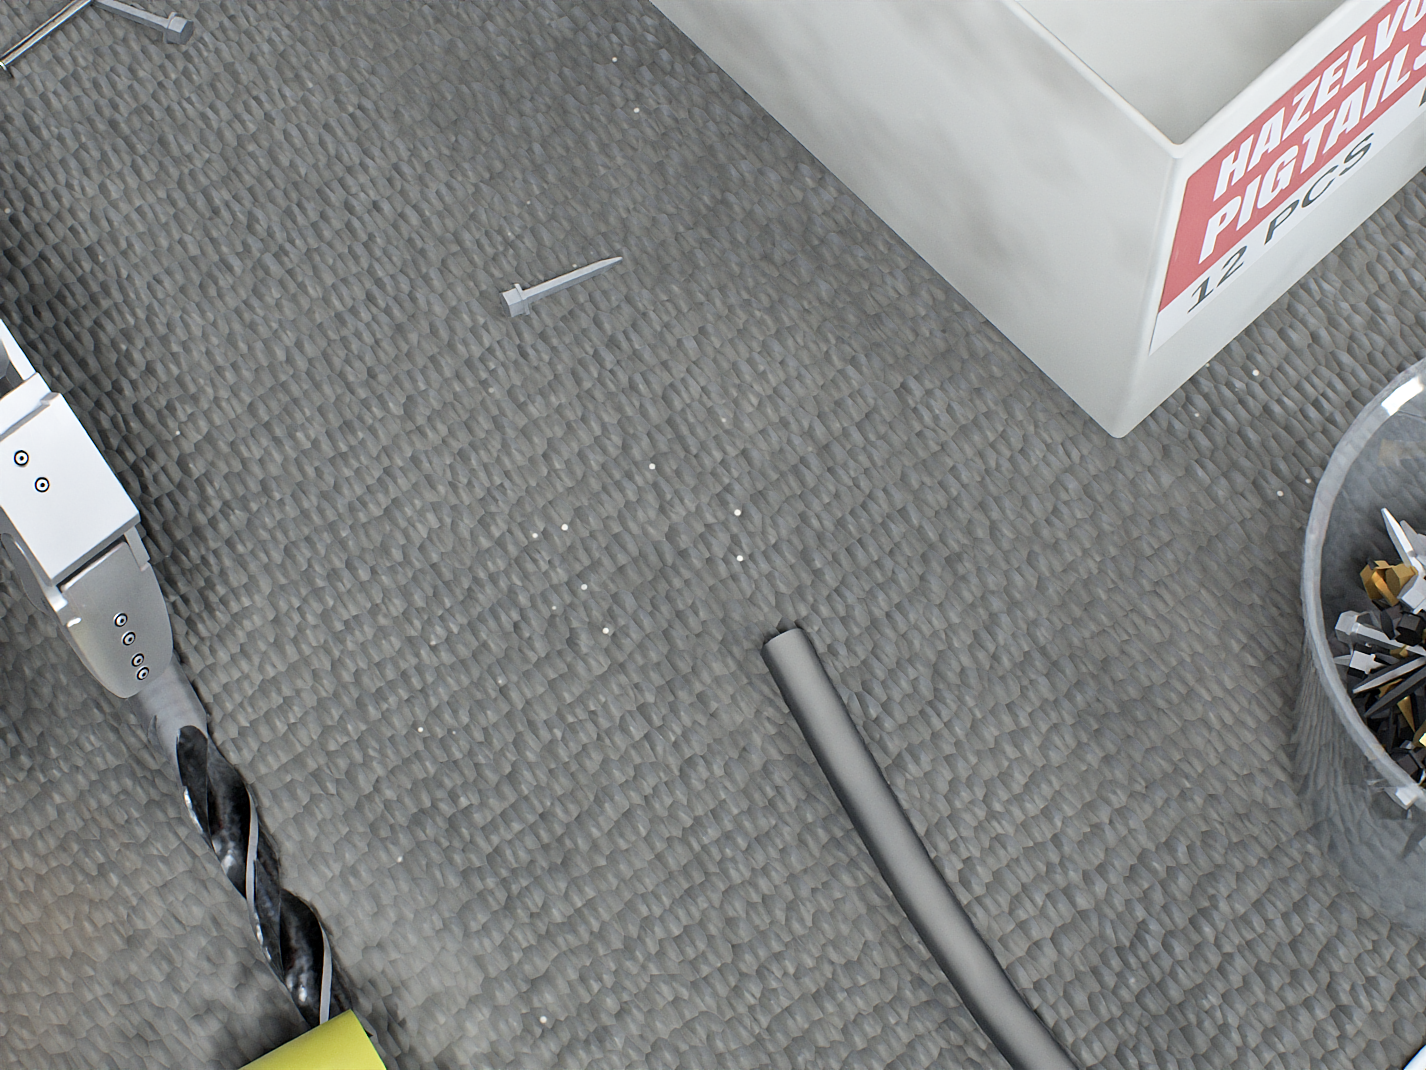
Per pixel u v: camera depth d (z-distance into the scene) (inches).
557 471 39.77
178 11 41.86
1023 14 34.26
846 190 40.93
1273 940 37.72
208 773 38.03
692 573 39.27
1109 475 39.61
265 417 40.03
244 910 38.01
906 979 37.63
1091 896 37.95
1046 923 37.83
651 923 37.90
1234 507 39.50
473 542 39.51
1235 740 38.50
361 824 38.41
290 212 40.91
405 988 37.69
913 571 39.25
